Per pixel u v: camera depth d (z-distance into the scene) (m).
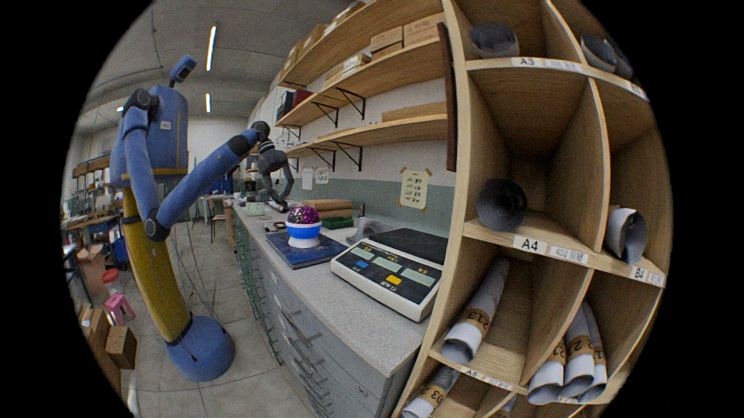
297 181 1.875
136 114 0.229
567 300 0.116
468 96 0.162
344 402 0.351
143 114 0.267
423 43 0.478
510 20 0.126
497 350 0.201
